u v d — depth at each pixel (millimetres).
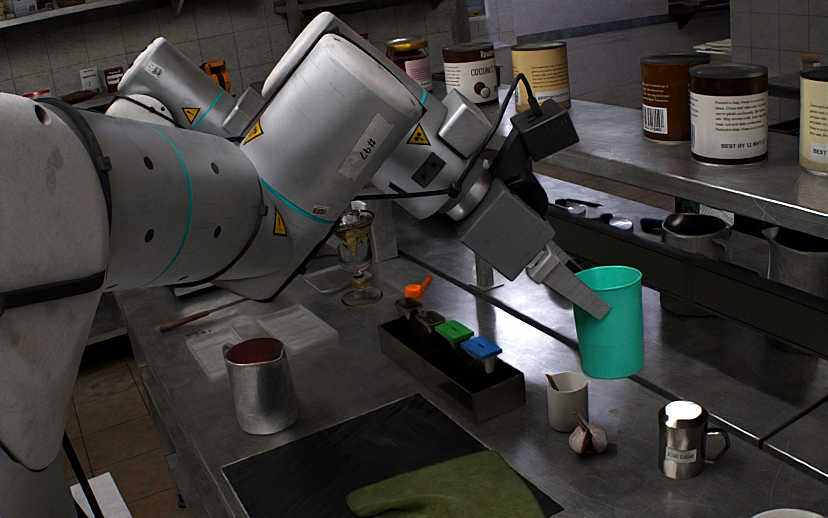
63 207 264
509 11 6445
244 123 1050
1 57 3650
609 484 1082
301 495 1150
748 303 1101
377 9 4559
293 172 591
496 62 6195
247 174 526
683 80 1052
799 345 1032
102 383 3571
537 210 731
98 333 3568
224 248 507
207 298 1942
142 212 411
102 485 1421
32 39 3701
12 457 255
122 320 3682
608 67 7102
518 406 1304
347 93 573
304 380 1487
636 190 5298
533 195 726
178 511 2600
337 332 1668
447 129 681
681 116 1070
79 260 272
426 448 1227
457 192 688
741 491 1019
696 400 1246
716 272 1143
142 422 3195
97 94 3858
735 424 1167
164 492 2712
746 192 858
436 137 689
